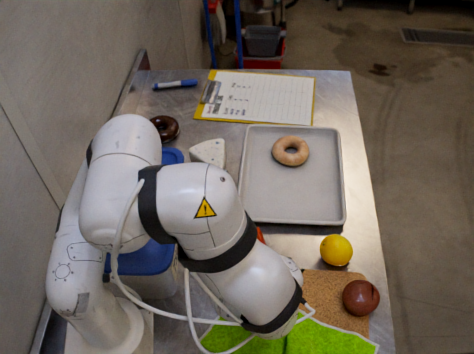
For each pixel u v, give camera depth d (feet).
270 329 1.610
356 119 3.658
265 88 3.961
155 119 3.606
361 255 2.773
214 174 1.321
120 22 3.502
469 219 6.387
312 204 3.059
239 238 1.435
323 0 11.357
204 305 2.585
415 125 7.865
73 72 2.690
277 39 8.323
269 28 8.677
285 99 3.844
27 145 2.163
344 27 10.331
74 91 2.722
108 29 3.247
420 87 8.644
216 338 2.410
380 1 11.309
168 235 1.348
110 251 1.361
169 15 5.178
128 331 2.194
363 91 8.584
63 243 1.822
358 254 2.780
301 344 2.259
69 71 2.632
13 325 2.001
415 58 9.373
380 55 9.462
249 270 1.510
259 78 4.069
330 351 2.316
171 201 1.262
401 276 5.814
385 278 2.650
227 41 10.022
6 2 1.878
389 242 6.199
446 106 8.220
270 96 3.880
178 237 1.365
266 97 3.872
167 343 2.425
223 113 3.746
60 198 2.558
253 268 1.512
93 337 1.985
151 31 4.441
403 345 5.147
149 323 2.494
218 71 4.173
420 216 6.480
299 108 3.754
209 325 2.497
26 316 2.134
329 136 3.504
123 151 1.425
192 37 6.721
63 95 2.569
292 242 2.866
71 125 2.702
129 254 2.358
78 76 2.769
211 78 4.107
